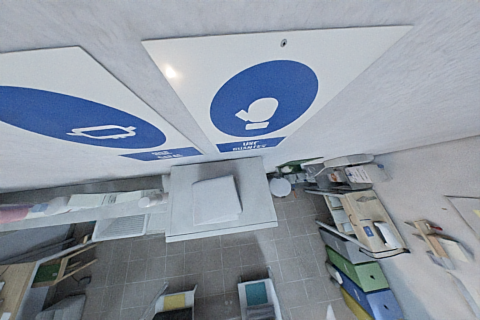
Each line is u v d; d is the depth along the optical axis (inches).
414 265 40.30
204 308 57.91
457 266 31.63
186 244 69.08
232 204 12.09
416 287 40.43
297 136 10.64
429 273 37.00
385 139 17.37
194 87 3.87
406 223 40.25
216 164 16.79
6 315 37.21
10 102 3.46
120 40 2.50
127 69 3.10
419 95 6.29
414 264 40.27
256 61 3.28
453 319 33.19
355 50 3.31
